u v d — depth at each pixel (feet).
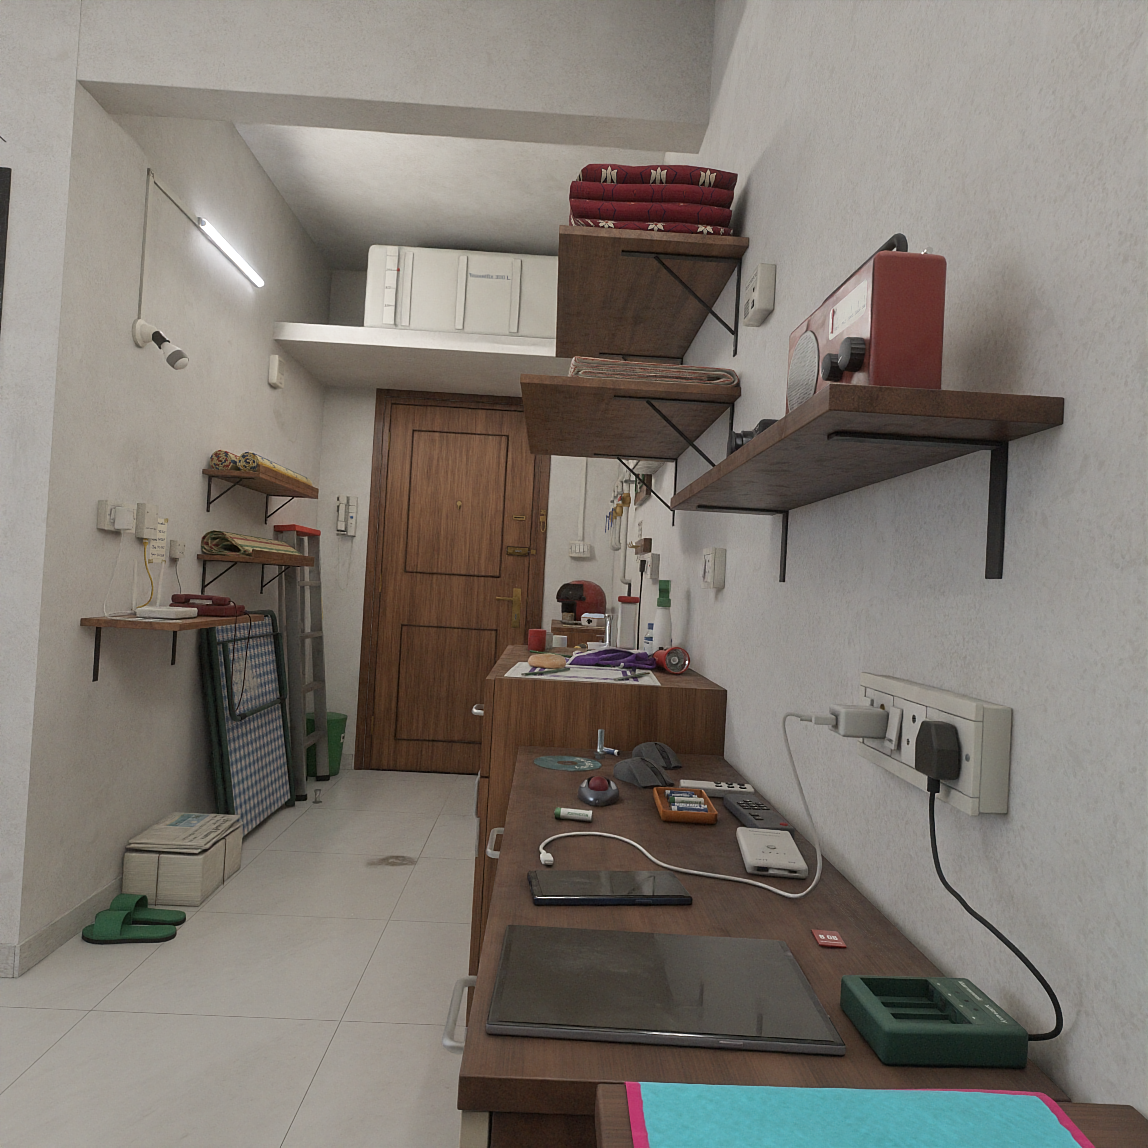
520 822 3.436
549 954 2.153
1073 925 1.786
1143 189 1.696
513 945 2.195
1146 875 1.582
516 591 15.141
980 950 2.148
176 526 9.442
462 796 13.528
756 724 4.505
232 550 10.689
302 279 13.465
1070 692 1.840
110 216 7.726
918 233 2.774
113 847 8.430
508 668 5.849
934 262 2.094
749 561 4.869
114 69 7.094
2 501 6.998
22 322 7.028
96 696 7.949
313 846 10.648
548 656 6.130
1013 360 2.148
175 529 9.421
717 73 6.928
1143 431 1.657
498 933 2.336
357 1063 5.970
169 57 7.108
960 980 2.012
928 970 2.251
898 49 3.037
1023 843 1.985
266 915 8.440
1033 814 1.952
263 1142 5.091
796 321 4.168
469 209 12.396
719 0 7.032
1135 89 1.738
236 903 8.701
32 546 6.998
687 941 2.281
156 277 8.659
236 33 7.126
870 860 2.881
